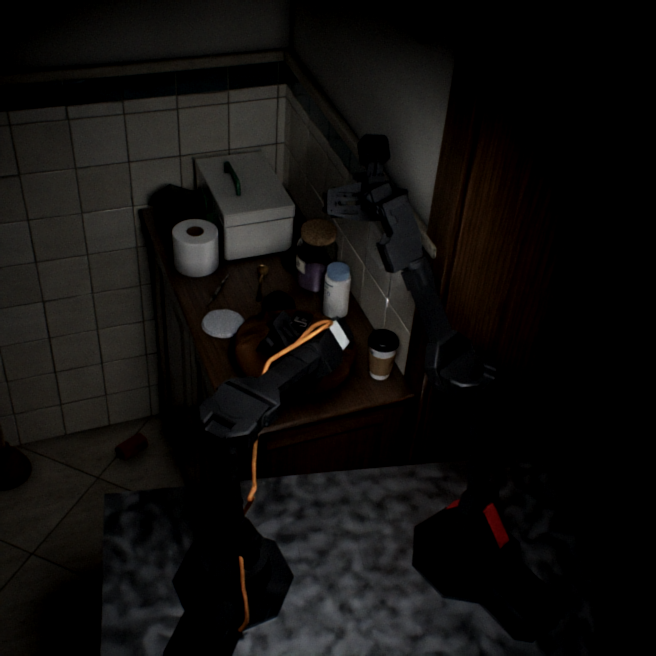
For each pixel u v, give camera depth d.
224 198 2.279
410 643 1.657
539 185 1.691
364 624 1.679
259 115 2.472
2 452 2.734
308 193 2.435
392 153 1.911
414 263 1.513
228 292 2.226
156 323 2.792
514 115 1.568
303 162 2.426
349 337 1.684
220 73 2.358
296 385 1.916
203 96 2.381
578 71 1.559
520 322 1.917
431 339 1.559
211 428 1.433
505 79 1.515
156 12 2.218
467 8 1.502
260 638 1.646
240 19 2.301
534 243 1.782
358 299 2.230
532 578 1.712
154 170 2.464
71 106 2.277
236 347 1.976
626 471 2.981
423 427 2.028
